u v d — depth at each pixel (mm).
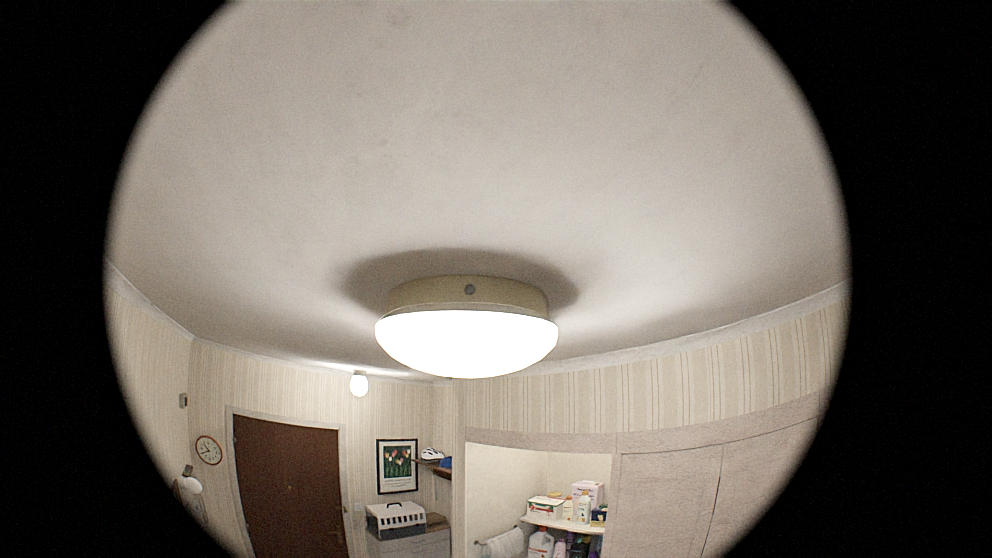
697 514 507
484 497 1284
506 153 156
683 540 487
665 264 284
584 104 120
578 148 149
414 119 133
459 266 297
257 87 95
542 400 1106
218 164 137
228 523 1062
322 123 128
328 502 1813
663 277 318
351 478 2057
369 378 2512
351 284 348
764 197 155
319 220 215
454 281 310
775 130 95
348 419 2256
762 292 383
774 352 527
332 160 155
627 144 141
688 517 526
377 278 328
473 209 207
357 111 124
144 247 226
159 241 218
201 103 89
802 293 407
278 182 167
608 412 898
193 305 527
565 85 111
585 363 1008
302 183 171
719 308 469
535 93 117
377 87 112
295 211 201
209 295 427
